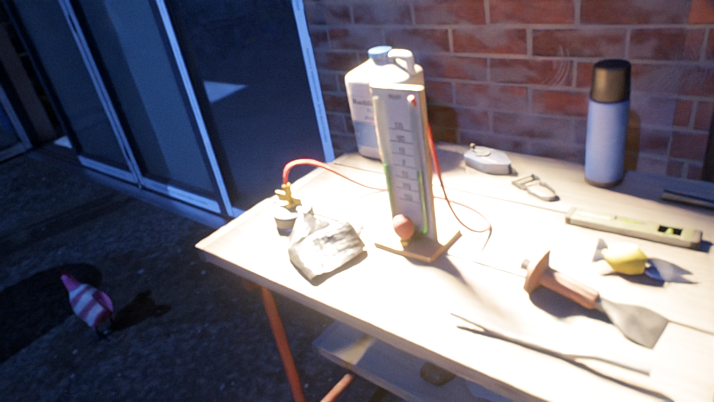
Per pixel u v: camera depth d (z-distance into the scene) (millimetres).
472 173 1283
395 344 873
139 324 2202
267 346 1965
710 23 1040
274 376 1831
